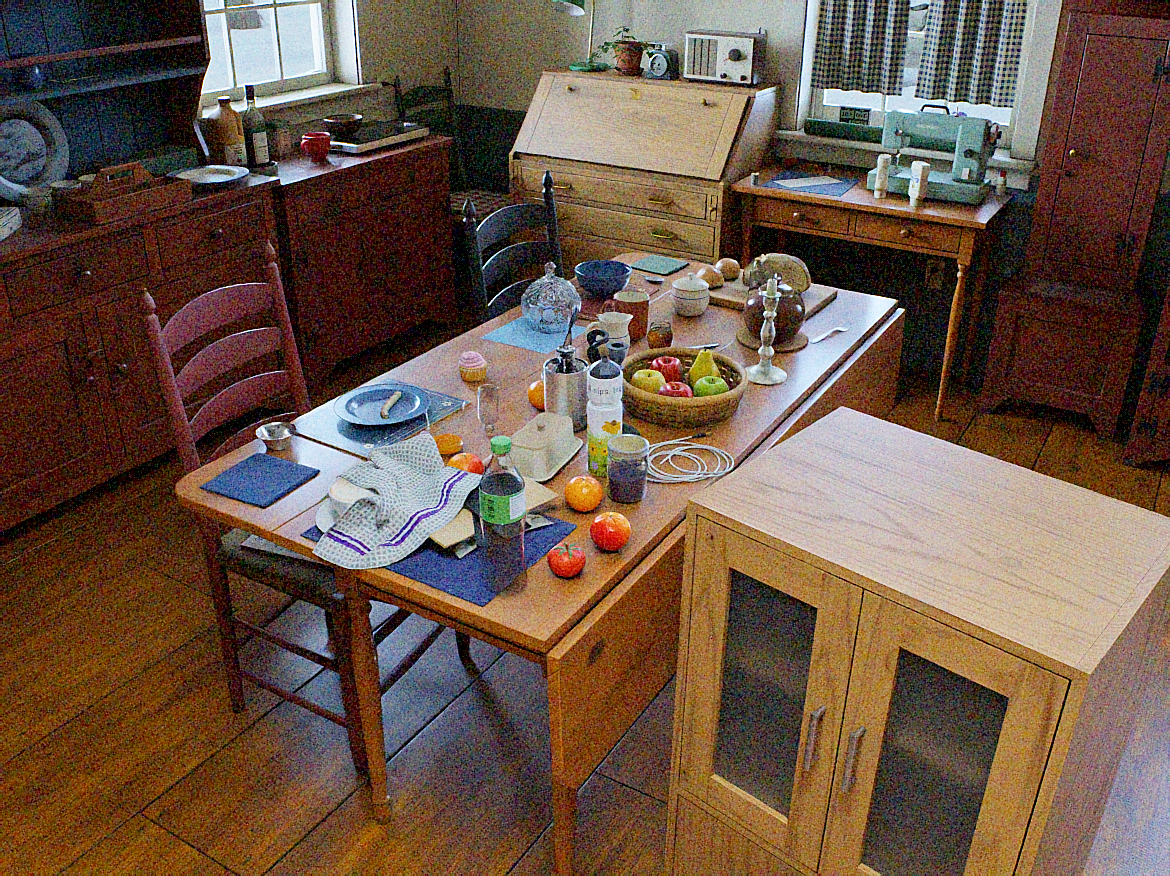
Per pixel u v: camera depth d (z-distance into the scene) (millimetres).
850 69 4017
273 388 2383
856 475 1653
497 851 2084
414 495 1797
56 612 2765
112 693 2484
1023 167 3722
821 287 2798
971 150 3576
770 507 1564
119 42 3380
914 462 1693
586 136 4163
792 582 1496
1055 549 1465
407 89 4640
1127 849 2085
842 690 1498
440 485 1772
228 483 1869
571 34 4536
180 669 2567
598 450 1888
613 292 2735
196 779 2243
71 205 3002
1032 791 1332
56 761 2280
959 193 3630
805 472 1661
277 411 3875
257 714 2429
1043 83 3628
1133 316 3504
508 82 4795
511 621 1525
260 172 3649
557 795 1781
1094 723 1371
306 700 2286
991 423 3837
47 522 3167
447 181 4358
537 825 2145
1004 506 1571
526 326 2581
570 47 4562
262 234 3515
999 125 3551
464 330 4625
